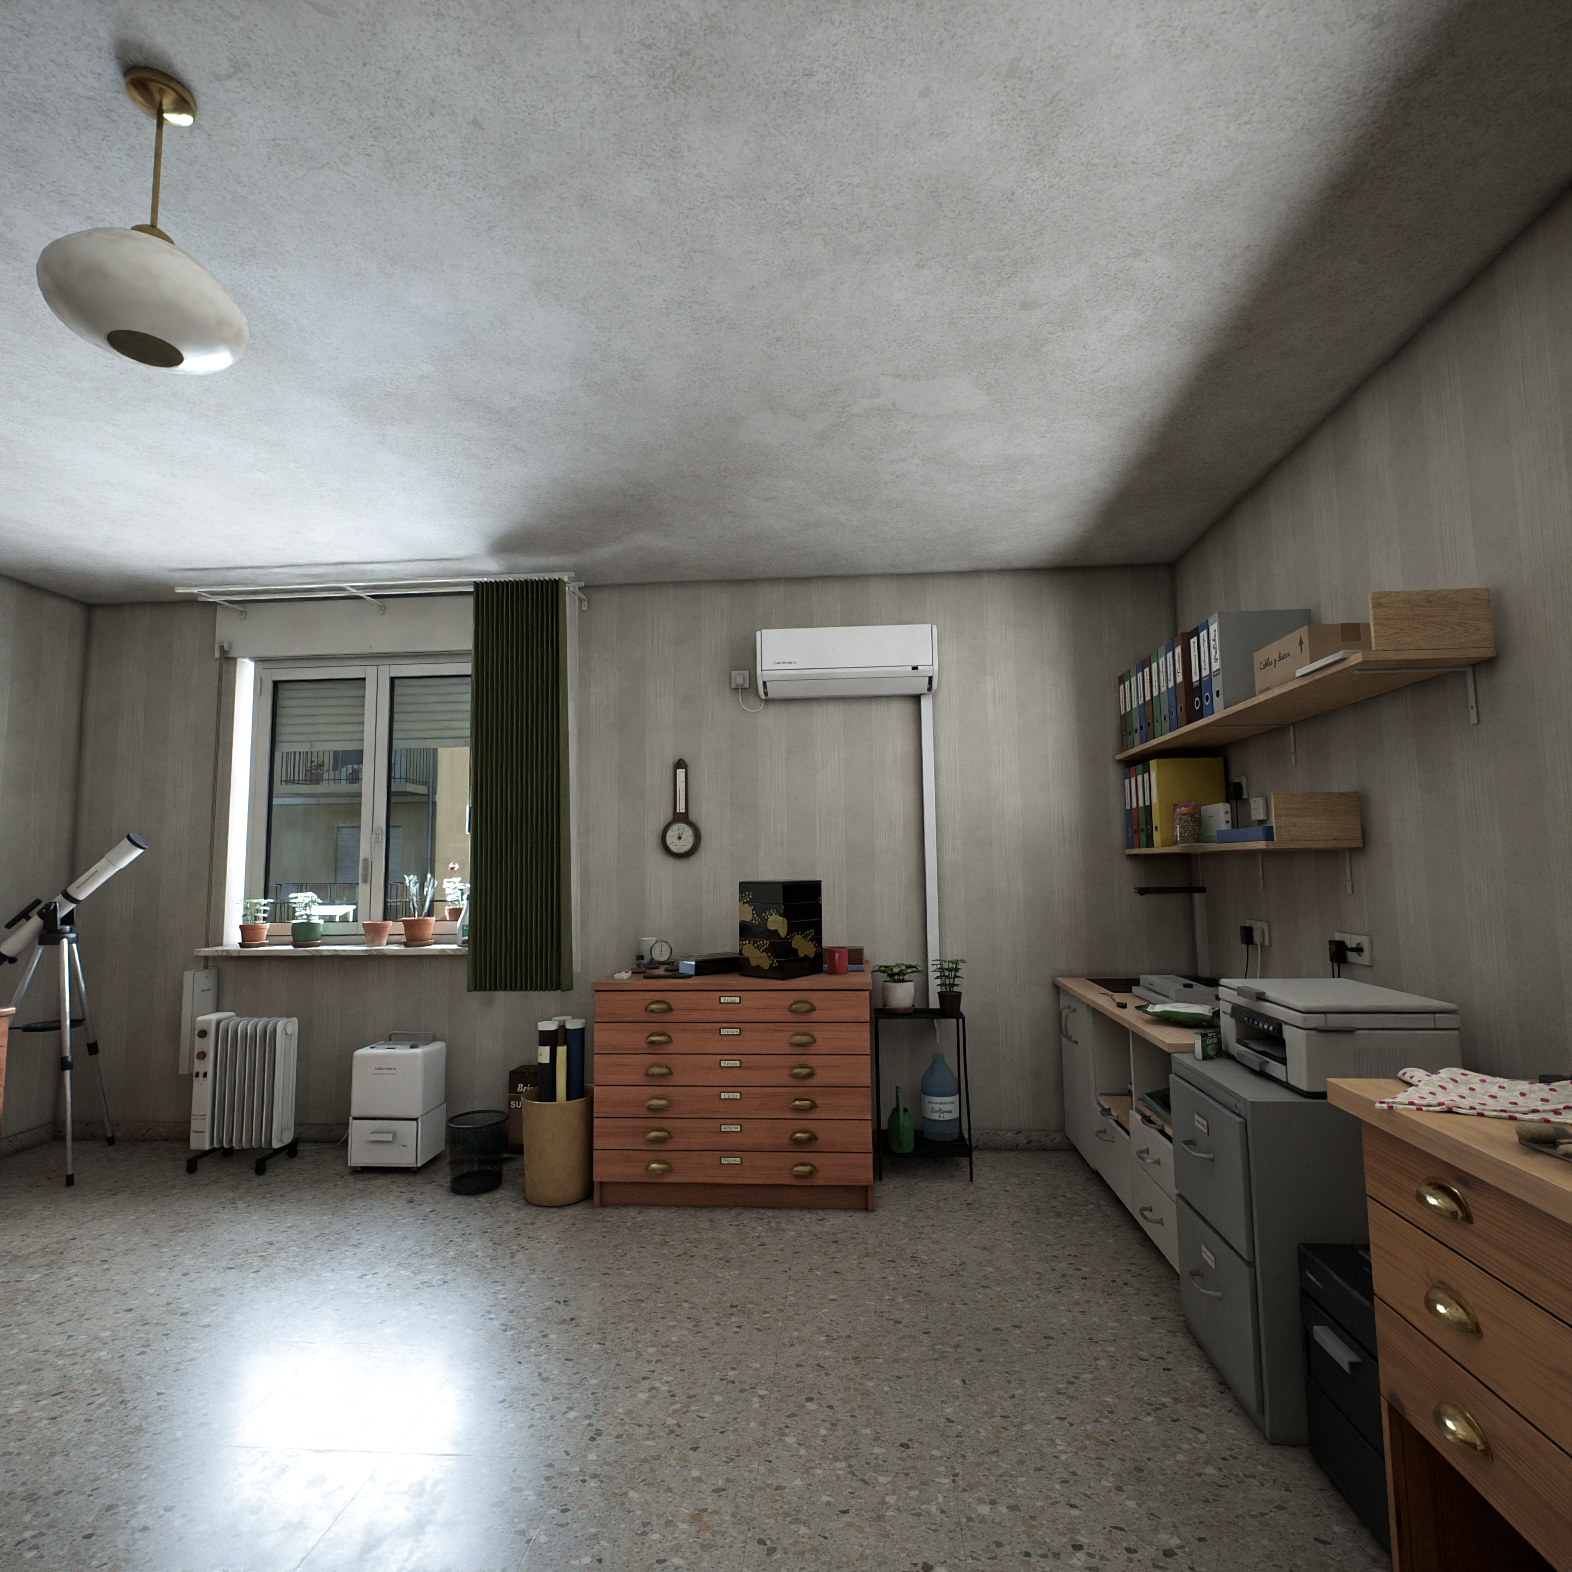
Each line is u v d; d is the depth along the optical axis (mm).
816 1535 1574
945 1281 2524
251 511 3168
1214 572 3419
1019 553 3703
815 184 1681
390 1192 3280
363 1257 2731
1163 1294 2431
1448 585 2080
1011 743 3837
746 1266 2635
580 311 2055
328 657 4157
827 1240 2810
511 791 3609
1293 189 1710
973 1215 2994
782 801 3890
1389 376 2291
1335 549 2562
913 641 3707
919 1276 2557
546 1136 3125
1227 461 2874
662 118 1528
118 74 1430
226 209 1725
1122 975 3709
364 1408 1964
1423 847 2191
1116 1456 1772
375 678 4134
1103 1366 2089
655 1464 1767
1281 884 2929
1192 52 1417
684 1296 2456
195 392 2379
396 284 1952
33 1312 2415
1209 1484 1689
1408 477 2221
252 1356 2181
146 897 4078
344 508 3153
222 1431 1889
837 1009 3090
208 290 1383
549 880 3560
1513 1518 1073
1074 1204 3078
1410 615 1935
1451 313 2051
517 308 2041
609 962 3883
